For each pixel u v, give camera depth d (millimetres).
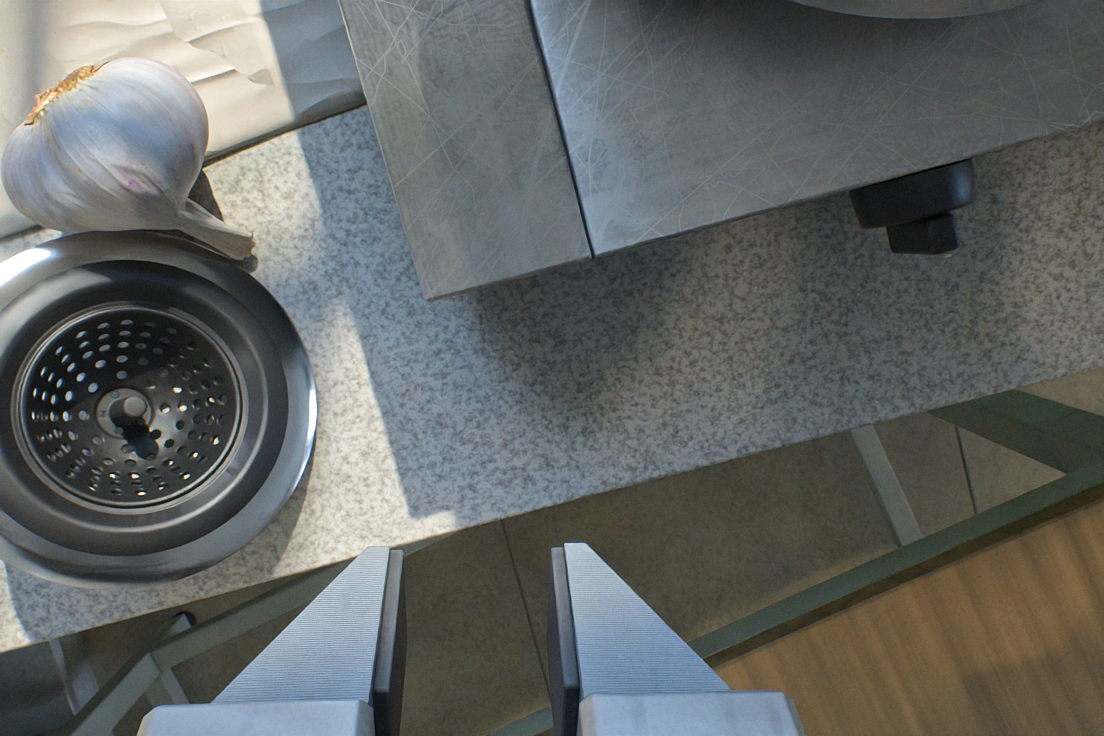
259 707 108
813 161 250
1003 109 249
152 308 310
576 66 247
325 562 343
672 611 1265
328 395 335
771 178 251
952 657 501
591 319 333
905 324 334
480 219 251
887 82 248
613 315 333
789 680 502
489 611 1262
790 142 249
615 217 251
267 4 317
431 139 248
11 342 284
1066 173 329
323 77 320
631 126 249
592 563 137
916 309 334
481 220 251
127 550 294
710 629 1268
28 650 1140
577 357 334
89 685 1249
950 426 1238
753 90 248
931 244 272
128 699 1048
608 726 107
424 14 245
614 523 1249
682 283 332
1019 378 337
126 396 330
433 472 339
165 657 1124
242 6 318
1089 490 505
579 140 249
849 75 248
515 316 332
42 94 287
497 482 340
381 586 131
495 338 333
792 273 332
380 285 331
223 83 319
